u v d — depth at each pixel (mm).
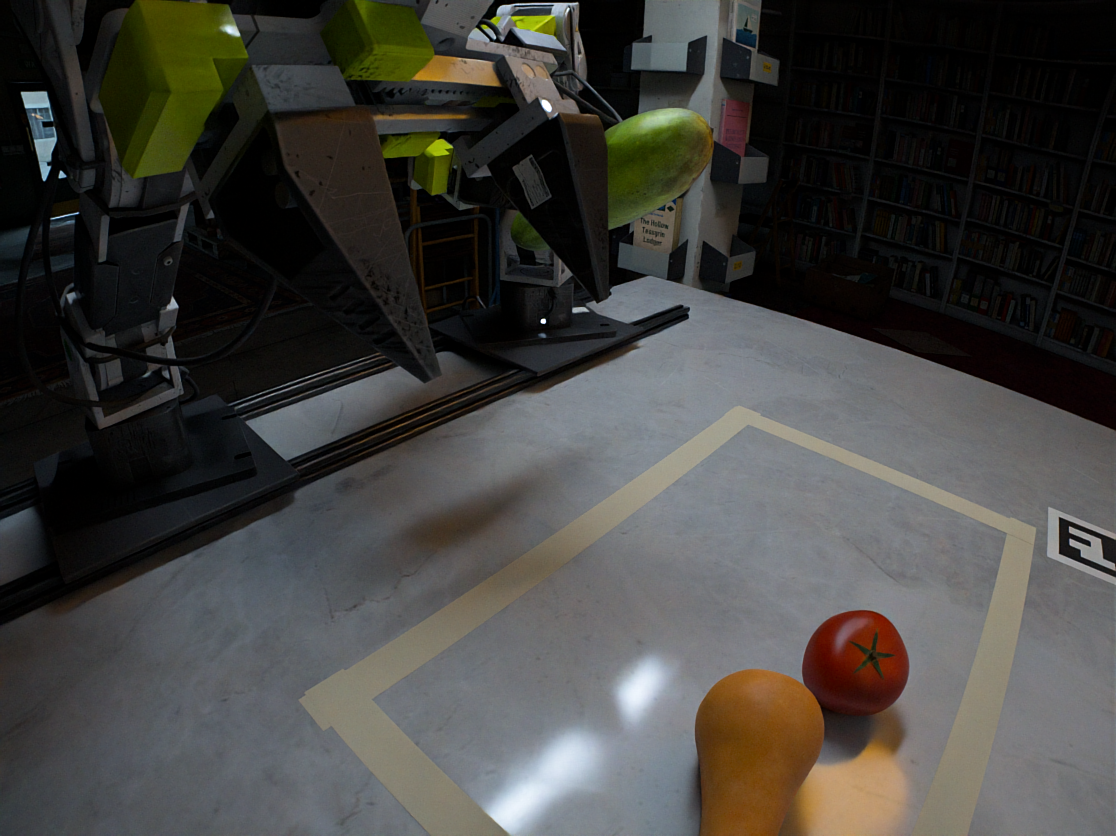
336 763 287
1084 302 3589
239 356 2937
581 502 509
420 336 130
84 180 242
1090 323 3598
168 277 358
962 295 4064
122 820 236
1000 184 3585
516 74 180
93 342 347
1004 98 3439
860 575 435
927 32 3545
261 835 243
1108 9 2876
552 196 189
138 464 429
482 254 4870
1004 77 3306
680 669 359
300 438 577
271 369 2810
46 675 300
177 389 445
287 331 3257
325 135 108
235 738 290
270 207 119
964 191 3986
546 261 721
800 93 4419
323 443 571
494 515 488
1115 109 2920
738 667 360
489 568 433
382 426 568
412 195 2814
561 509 500
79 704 288
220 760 276
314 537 450
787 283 4578
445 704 329
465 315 804
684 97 1318
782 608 405
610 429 620
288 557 428
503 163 194
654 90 1363
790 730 255
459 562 437
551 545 459
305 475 508
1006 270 3758
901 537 476
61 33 208
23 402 2399
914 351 3431
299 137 104
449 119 173
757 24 1269
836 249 4682
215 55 96
